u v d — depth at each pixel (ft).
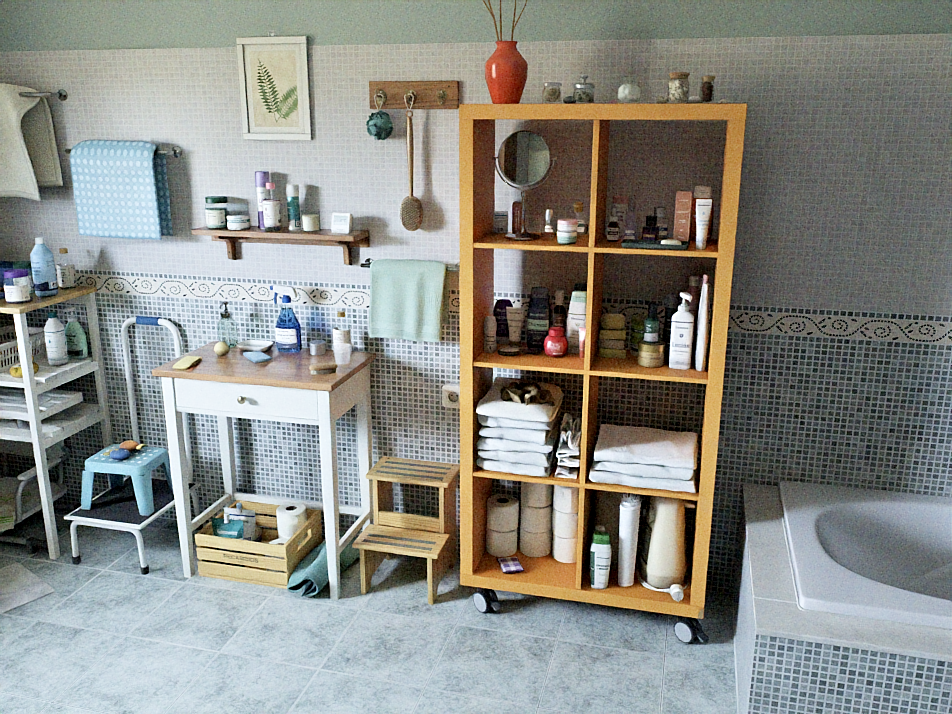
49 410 10.636
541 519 9.695
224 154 10.164
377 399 10.503
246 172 10.153
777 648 6.948
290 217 9.898
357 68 9.481
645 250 8.068
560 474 9.033
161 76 10.107
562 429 9.129
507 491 10.381
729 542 9.828
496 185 9.429
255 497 11.086
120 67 10.212
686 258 9.113
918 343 8.745
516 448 8.975
